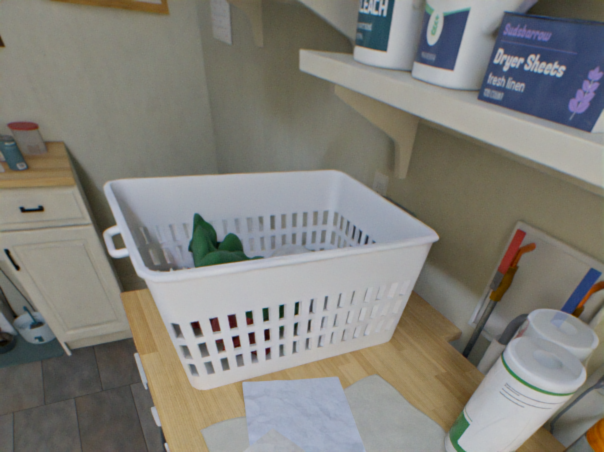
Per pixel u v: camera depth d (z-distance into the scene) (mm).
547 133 366
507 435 525
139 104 1864
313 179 840
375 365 788
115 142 1929
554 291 675
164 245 789
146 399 1976
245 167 1834
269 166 1585
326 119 1119
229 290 539
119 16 1623
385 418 687
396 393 735
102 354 2174
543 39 375
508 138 401
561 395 451
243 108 1623
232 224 825
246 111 1605
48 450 1710
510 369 466
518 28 391
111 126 1876
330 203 897
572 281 642
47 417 1833
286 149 1402
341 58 640
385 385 748
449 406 727
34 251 1676
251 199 807
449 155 782
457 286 882
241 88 1573
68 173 1552
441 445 656
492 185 719
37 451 1700
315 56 644
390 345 841
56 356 2114
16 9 1487
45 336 2162
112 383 2029
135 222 733
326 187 867
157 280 473
